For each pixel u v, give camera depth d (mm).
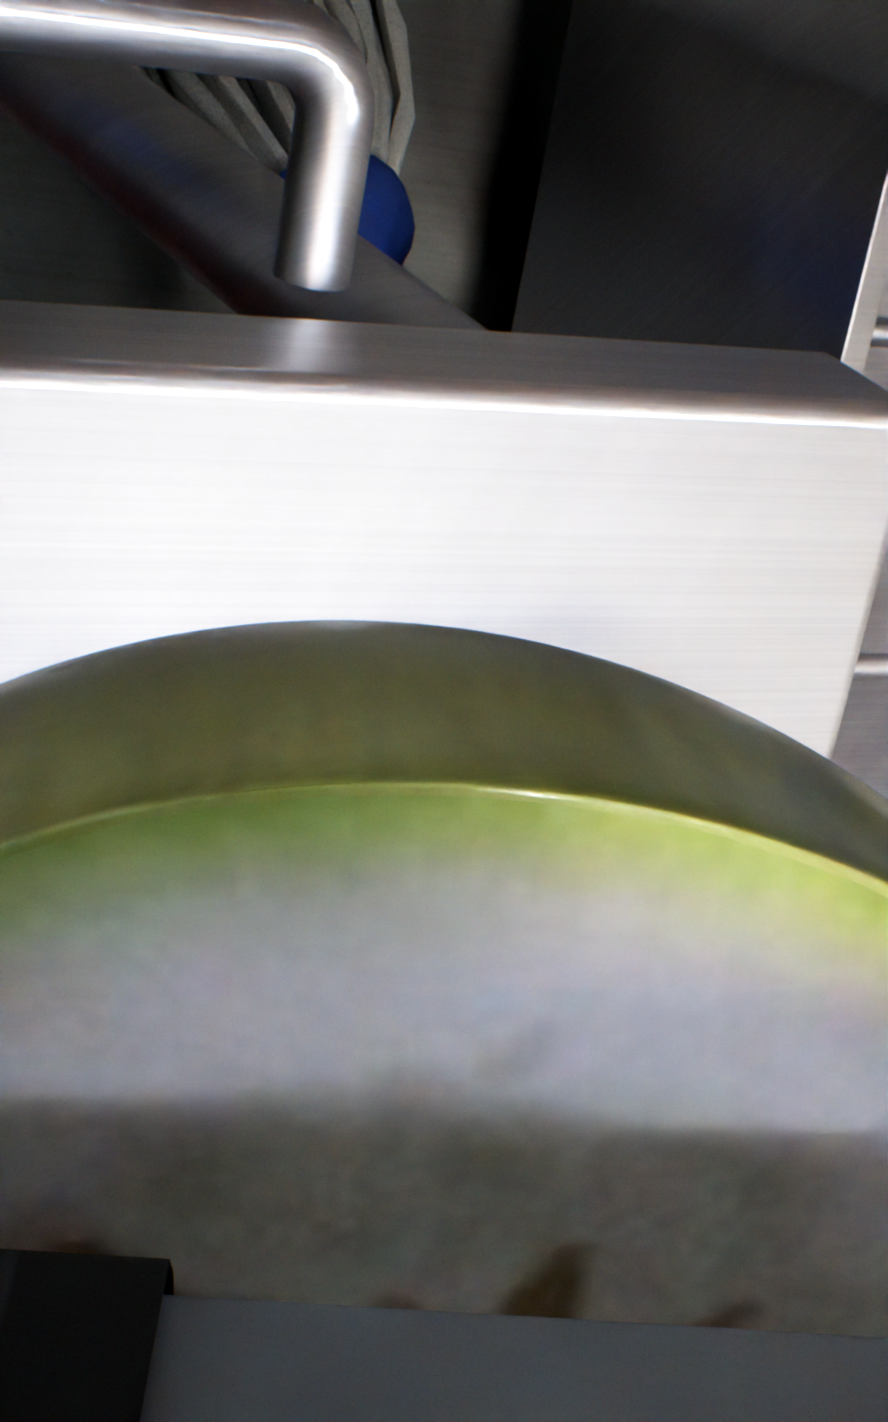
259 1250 112
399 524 458
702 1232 114
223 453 435
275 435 438
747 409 482
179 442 430
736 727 115
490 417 456
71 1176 108
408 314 581
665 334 1172
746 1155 112
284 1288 113
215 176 653
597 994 106
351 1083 107
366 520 454
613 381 472
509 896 103
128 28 442
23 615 432
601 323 1220
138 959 102
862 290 1045
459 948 104
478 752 102
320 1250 112
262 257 623
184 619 447
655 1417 85
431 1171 110
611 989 106
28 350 417
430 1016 106
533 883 102
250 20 452
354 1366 85
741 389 485
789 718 523
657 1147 111
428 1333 87
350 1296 114
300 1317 87
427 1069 107
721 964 106
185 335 441
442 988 105
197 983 103
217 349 438
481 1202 112
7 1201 108
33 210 1321
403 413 447
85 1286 86
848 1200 114
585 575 482
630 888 103
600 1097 109
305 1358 85
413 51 1375
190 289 1382
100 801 99
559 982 105
